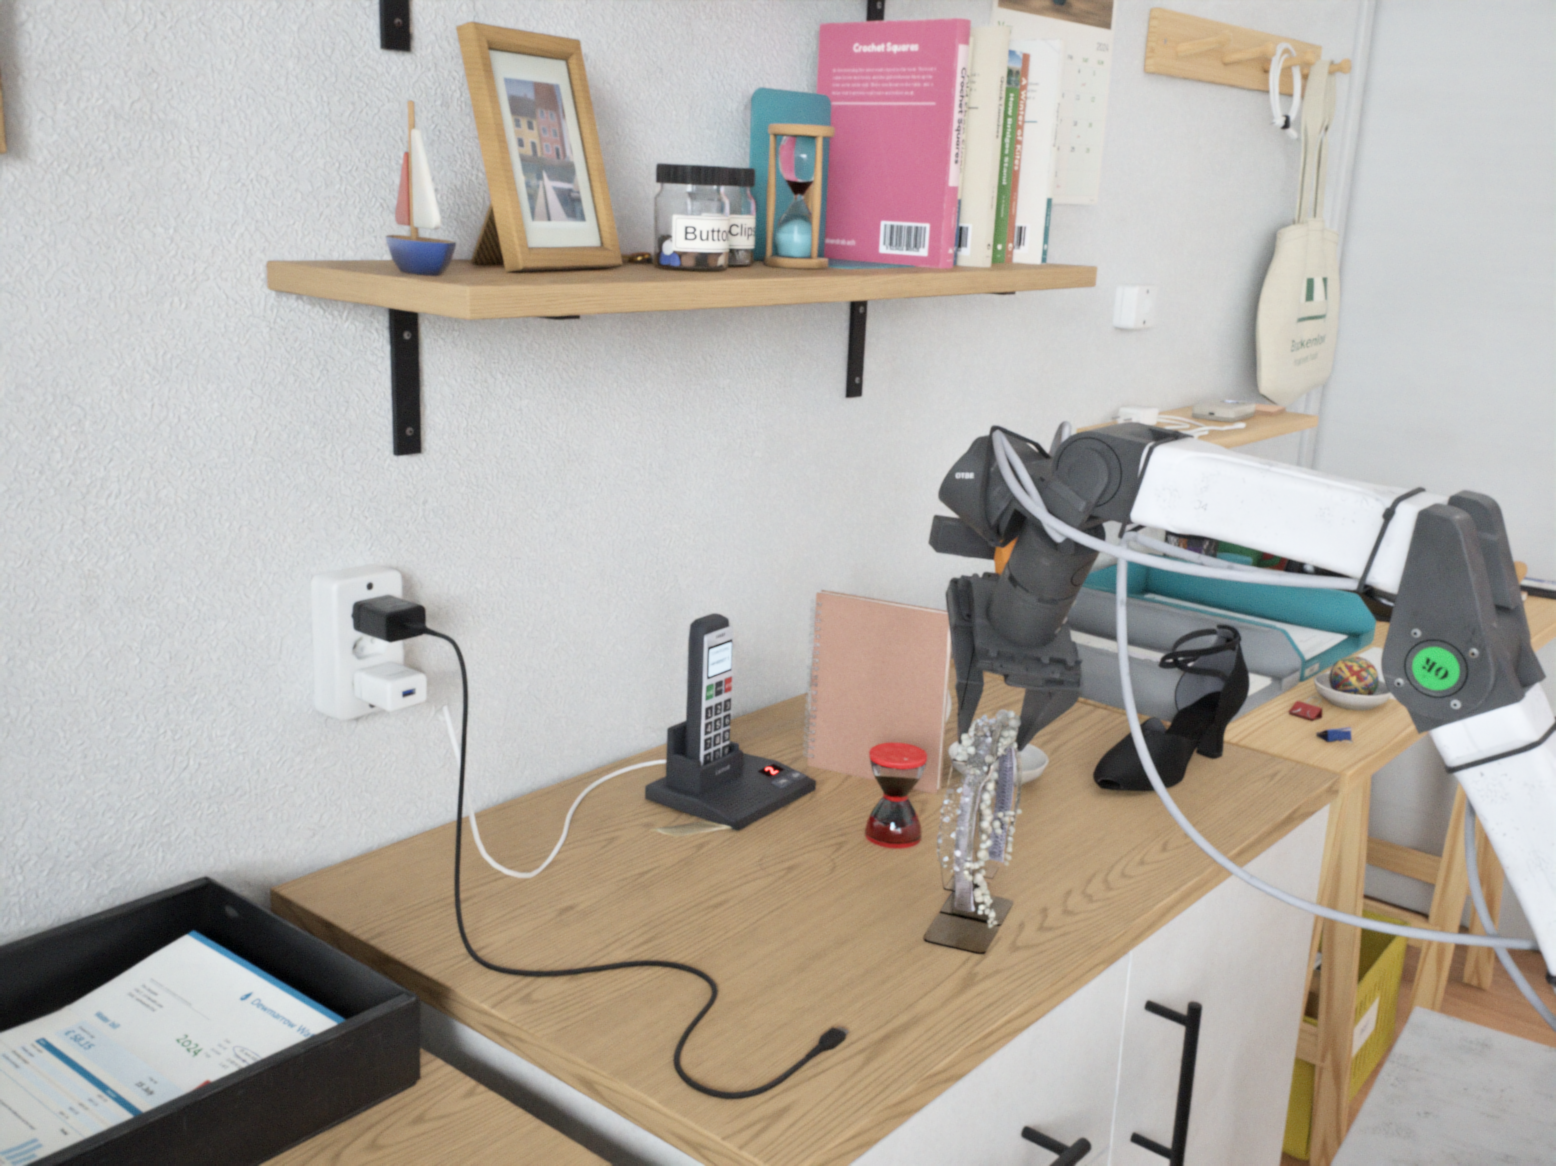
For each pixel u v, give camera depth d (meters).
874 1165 0.996
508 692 1.425
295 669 1.241
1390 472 2.809
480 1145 0.961
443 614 1.347
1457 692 0.901
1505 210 2.613
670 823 1.390
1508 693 0.895
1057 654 1.137
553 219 1.192
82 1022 1.051
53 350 1.045
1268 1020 1.567
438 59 1.234
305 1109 0.952
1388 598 2.233
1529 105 2.562
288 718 1.246
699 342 1.532
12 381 1.028
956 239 1.556
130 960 1.123
